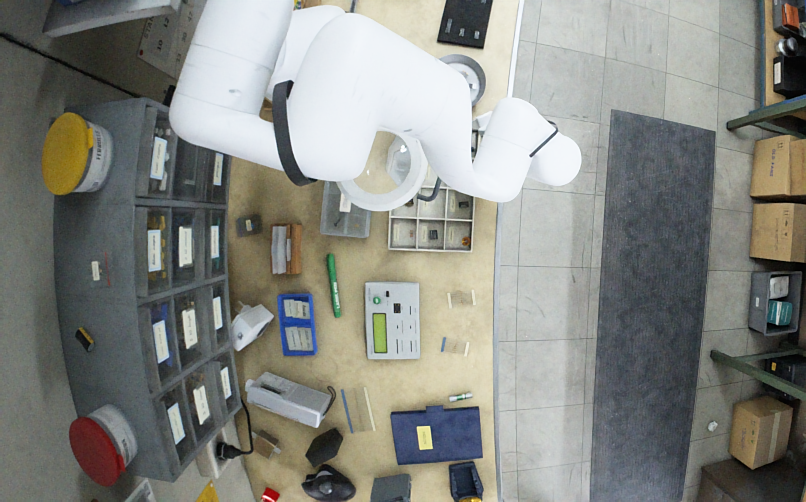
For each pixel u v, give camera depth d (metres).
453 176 0.433
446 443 0.838
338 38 0.242
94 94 0.207
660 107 1.897
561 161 0.558
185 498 0.387
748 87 2.120
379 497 0.715
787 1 2.031
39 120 0.121
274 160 0.246
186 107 0.193
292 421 0.695
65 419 0.161
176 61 0.375
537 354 1.752
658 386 2.032
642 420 2.012
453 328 0.845
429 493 0.840
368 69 0.263
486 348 0.880
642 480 2.054
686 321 2.066
